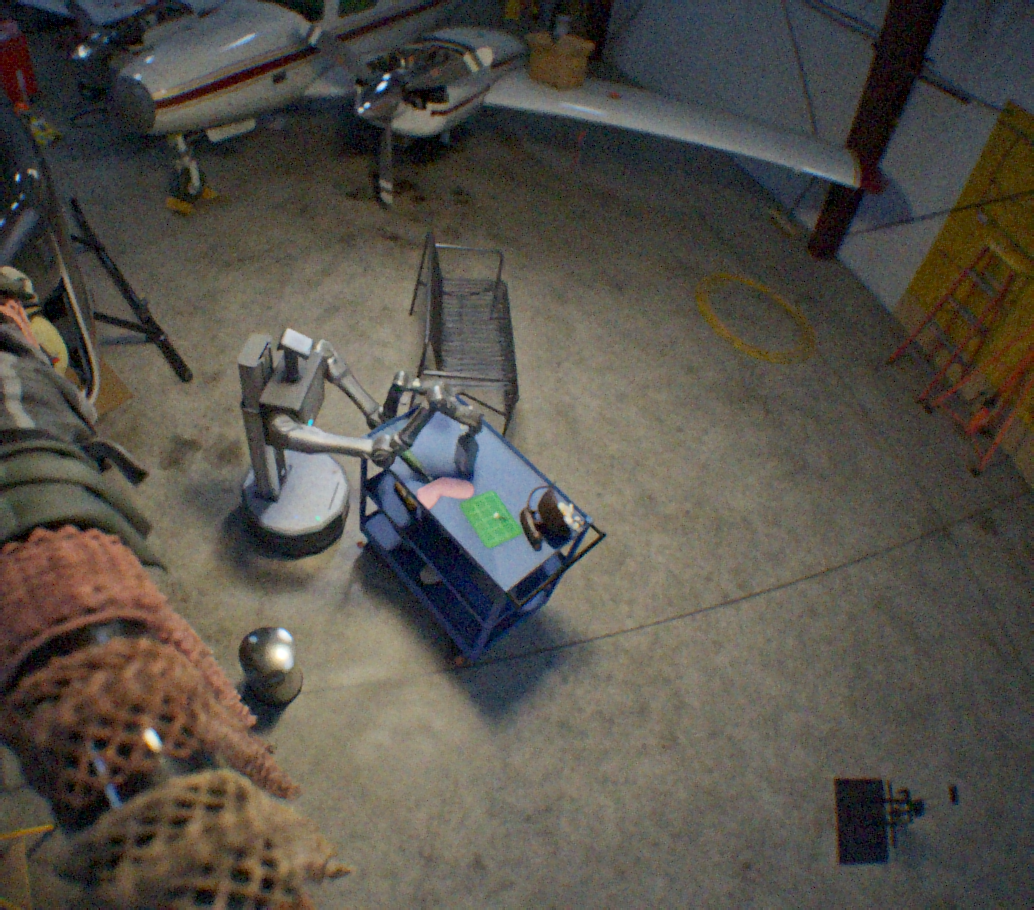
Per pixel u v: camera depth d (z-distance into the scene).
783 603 3.144
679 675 2.896
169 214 5.670
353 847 2.376
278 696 2.707
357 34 5.843
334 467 3.426
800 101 5.814
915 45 3.970
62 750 0.845
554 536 2.478
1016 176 3.438
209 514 3.512
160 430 3.912
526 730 2.738
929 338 4.677
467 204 5.873
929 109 4.178
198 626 3.058
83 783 0.824
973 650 2.817
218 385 4.187
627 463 3.824
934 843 2.112
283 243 5.334
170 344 4.336
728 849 2.285
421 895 2.237
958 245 4.184
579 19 10.220
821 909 2.018
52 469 1.273
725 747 2.623
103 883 0.748
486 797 2.529
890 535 3.426
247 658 2.572
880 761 2.466
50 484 1.256
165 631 1.274
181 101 4.634
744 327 4.808
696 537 3.457
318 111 7.385
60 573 1.069
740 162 7.086
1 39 7.051
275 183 6.071
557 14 10.690
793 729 2.649
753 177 6.891
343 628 3.085
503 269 5.161
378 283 4.972
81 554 1.152
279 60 5.122
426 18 6.814
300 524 3.191
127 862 0.724
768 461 3.849
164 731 0.909
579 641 3.042
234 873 0.760
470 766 2.627
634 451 3.890
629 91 5.046
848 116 5.189
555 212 5.858
